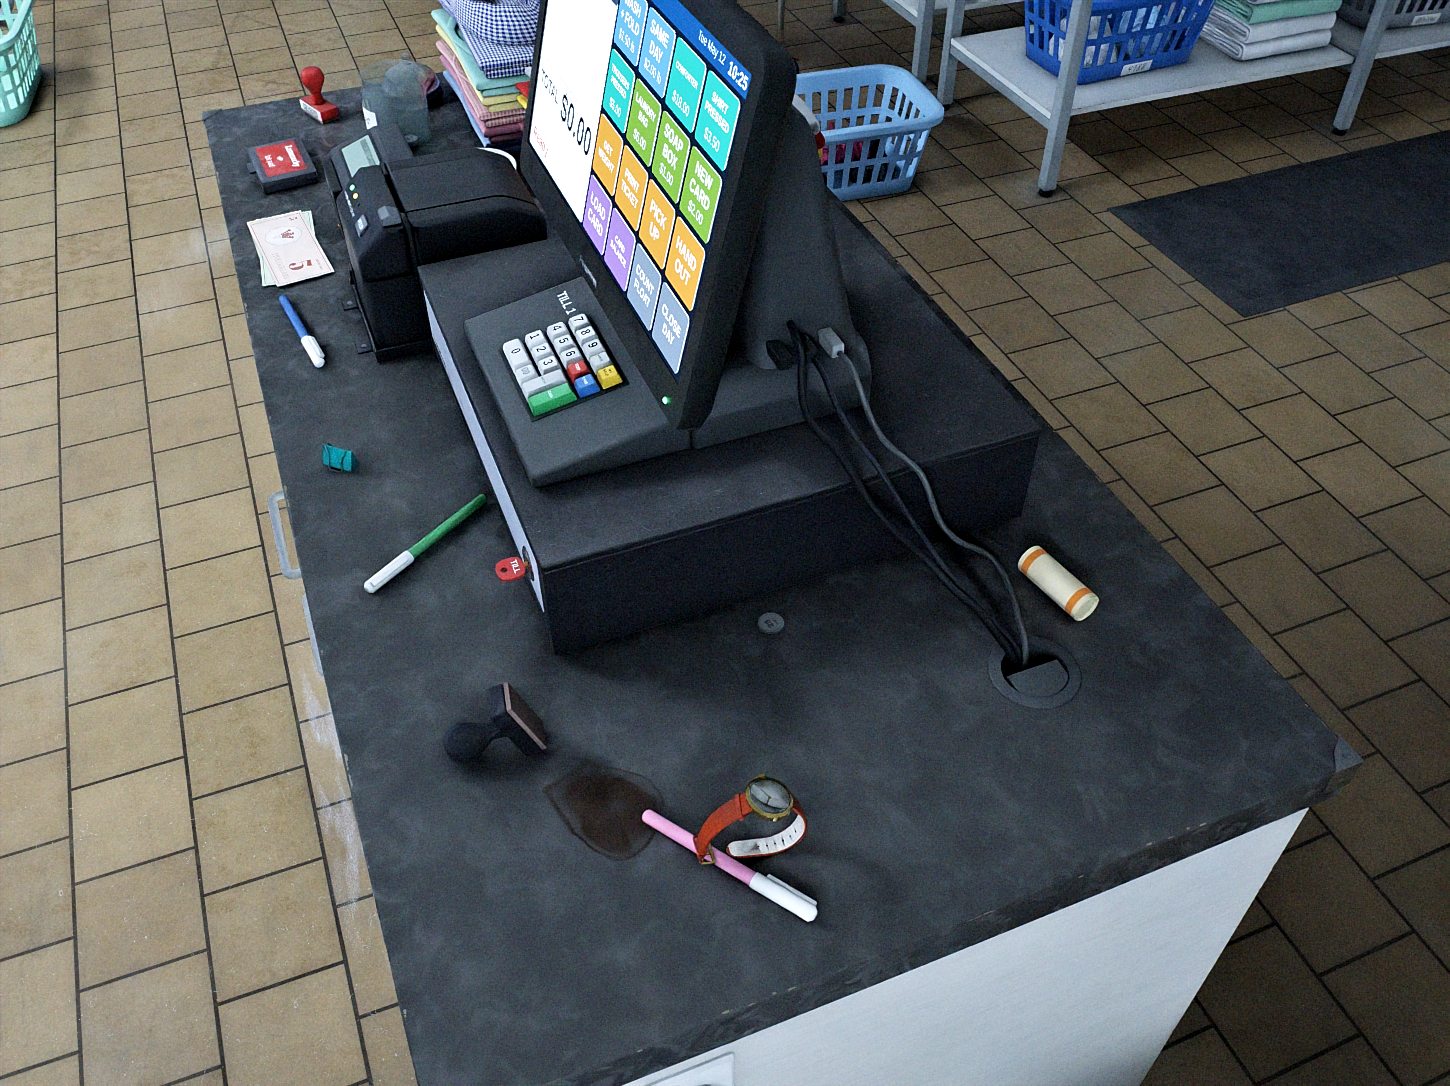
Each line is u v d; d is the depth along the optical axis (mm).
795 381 1017
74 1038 1853
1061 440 1206
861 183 3611
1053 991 1043
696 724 960
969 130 3984
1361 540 2635
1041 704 972
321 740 2256
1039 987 1022
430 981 809
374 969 1939
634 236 909
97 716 2292
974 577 1073
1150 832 891
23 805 2151
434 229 1222
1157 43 3733
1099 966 1047
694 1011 796
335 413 1234
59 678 2356
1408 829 2122
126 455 2826
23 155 3875
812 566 1047
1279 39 3792
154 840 2103
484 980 810
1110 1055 1251
